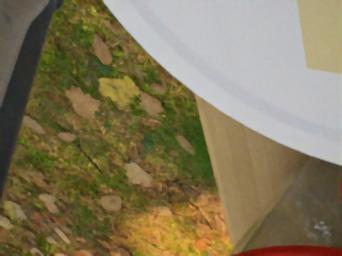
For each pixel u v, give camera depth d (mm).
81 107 1764
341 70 131
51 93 1786
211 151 254
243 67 142
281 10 129
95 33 1582
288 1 127
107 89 1680
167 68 150
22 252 2381
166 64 149
